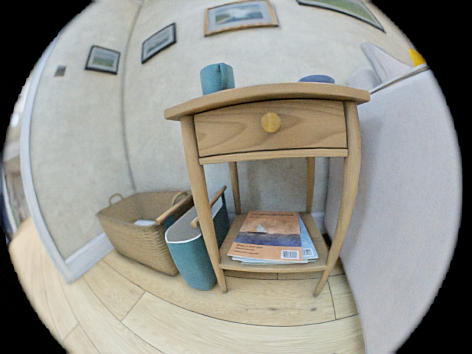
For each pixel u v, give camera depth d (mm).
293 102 191
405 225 103
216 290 424
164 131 702
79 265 374
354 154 182
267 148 228
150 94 647
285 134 213
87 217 516
